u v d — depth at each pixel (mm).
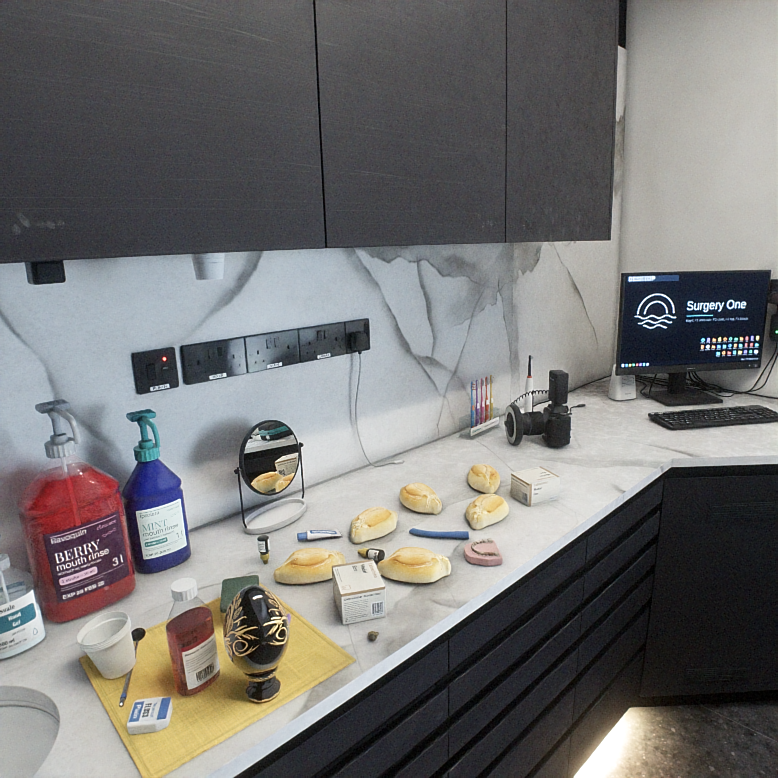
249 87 836
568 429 1685
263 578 1077
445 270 1720
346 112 964
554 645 1303
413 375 1694
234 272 1246
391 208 1068
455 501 1379
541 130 1361
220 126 816
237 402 1302
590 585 1388
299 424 1433
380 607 945
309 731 828
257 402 1338
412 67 1049
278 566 1117
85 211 711
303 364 1413
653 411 2035
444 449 1731
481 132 1211
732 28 2004
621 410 2061
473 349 1873
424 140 1100
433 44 1076
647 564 1655
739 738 1747
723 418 1860
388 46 1003
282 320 1351
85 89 687
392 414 1658
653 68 2235
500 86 1232
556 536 1197
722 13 2016
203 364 1220
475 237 1250
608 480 1465
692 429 1829
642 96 2289
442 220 1169
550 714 1355
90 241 721
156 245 781
